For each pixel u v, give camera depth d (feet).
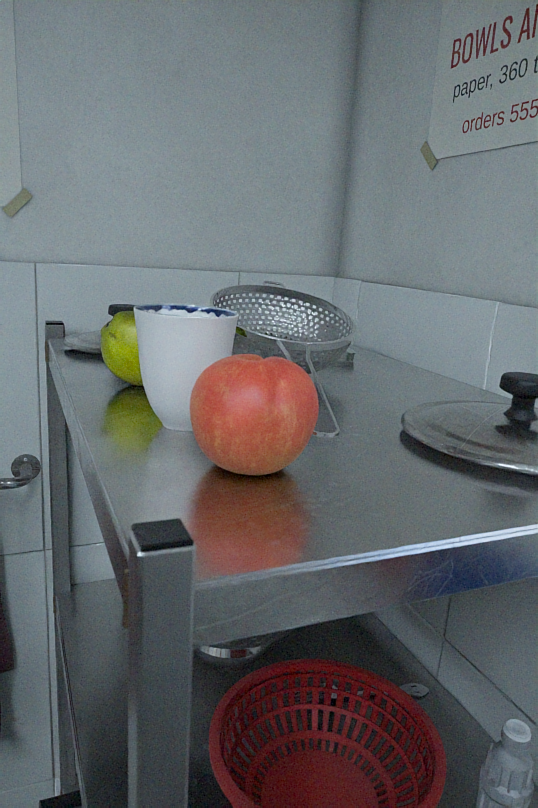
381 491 1.247
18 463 2.925
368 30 2.993
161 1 2.682
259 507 1.132
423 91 2.624
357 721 2.232
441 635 2.642
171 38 2.738
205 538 0.999
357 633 2.919
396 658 2.756
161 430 1.543
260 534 1.026
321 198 3.228
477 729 2.366
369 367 2.572
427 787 1.874
